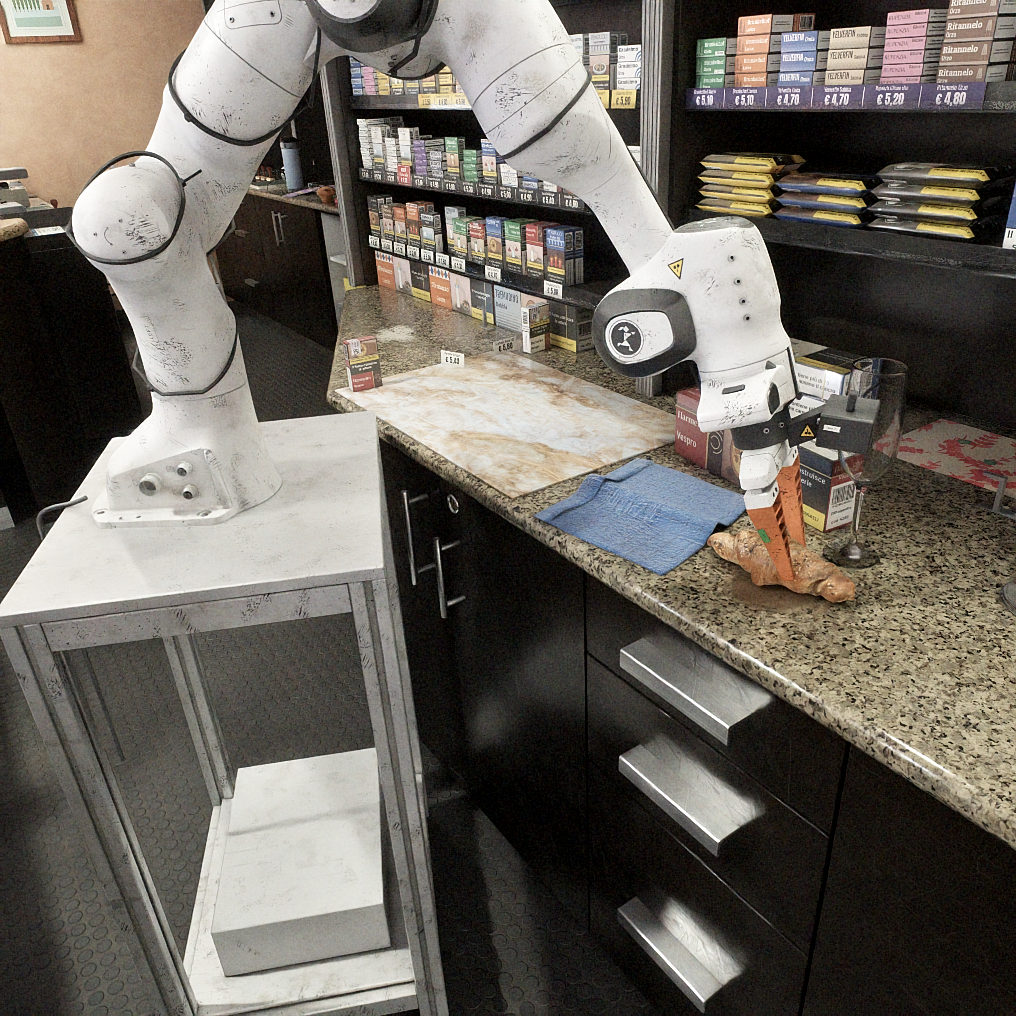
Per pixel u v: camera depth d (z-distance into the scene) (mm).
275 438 1220
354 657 2161
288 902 1234
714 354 784
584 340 1628
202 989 1228
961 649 772
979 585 862
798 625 817
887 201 1029
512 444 1239
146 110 5114
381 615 914
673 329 777
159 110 5152
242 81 810
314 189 4128
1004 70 904
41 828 1709
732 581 891
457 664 1442
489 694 1366
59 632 862
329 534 954
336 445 1185
